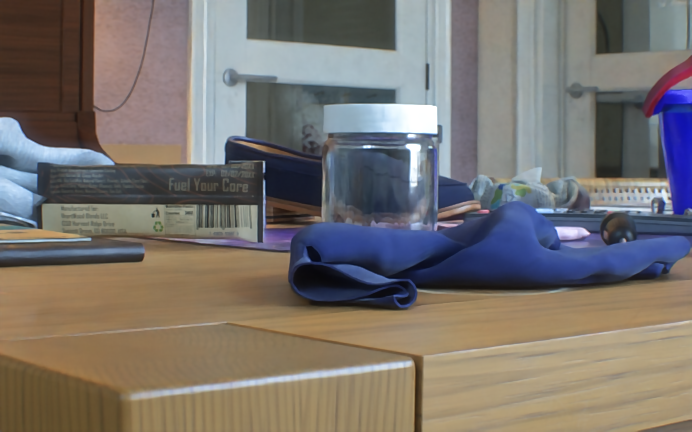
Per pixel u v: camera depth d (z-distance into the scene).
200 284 0.691
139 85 3.702
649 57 4.218
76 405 0.393
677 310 0.579
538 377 0.483
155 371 0.407
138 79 3.699
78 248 0.810
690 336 0.542
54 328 0.506
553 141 4.465
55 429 0.405
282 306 0.592
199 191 1.009
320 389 0.418
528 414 0.480
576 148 4.451
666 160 1.497
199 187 1.009
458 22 4.557
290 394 0.410
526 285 0.672
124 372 0.404
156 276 0.735
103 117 3.627
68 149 1.069
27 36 3.034
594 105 4.405
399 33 4.382
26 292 0.640
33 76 3.049
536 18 4.427
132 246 0.831
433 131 0.918
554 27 4.452
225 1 3.893
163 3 3.745
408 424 0.442
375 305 0.598
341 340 0.482
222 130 3.903
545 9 4.418
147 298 0.620
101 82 3.618
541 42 4.414
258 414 0.403
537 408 0.483
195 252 0.925
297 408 0.412
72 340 0.474
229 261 0.847
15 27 3.012
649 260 0.712
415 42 4.423
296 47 4.081
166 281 0.706
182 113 3.803
